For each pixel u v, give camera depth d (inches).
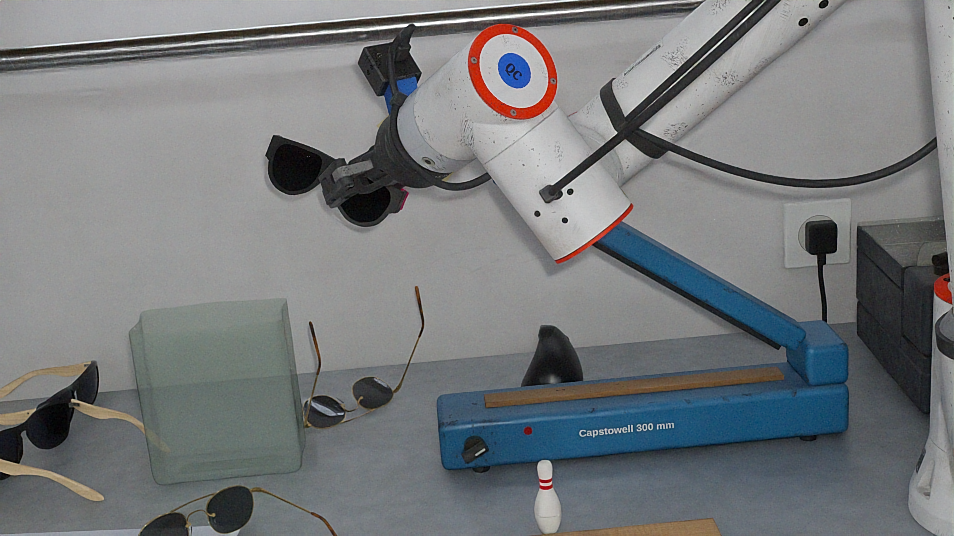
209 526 48.29
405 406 57.91
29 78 58.42
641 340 63.82
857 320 60.59
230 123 59.51
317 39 51.03
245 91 59.11
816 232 61.14
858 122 61.08
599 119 42.83
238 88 59.05
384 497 49.55
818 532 44.43
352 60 58.94
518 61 39.28
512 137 39.30
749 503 46.78
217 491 51.20
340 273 61.96
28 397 63.02
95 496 51.14
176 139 59.60
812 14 40.19
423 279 62.27
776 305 63.64
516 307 62.96
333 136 59.95
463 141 40.72
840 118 60.97
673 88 33.42
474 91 38.49
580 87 59.87
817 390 50.48
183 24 58.06
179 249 61.18
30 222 60.41
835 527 44.66
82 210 60.37
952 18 33.82
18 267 61.03
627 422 50.36
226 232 61.06
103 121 59.18
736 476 48.88
